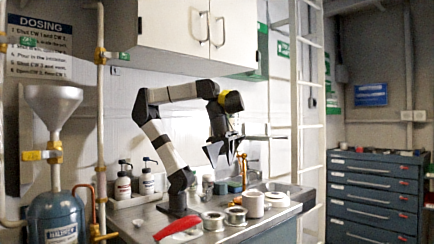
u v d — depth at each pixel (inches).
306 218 78.99
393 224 71.35
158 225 29.63
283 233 34.55
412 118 81.19
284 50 70.58
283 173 69.83
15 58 29.70
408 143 83.18
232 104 30.98
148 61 35.58
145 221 30.81
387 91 87.79
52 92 22.16
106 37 34.97
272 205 35.51
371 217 75.85
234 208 31.40
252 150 60.49
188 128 47.86
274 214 32.84
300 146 72.66
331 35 93.20
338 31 96.14
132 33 28.59
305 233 78.63
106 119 37.50
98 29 27.20
